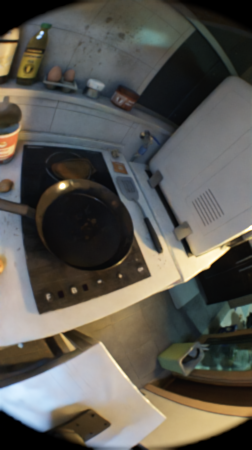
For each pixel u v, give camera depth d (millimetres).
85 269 290
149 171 733
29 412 86
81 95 387
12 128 302
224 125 391
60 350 763
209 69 442
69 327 251
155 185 660
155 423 158
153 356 1054
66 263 279
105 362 223
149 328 1192
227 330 1477
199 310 1599
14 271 245
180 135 532
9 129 301
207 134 446
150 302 1339
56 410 116
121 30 241
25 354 618
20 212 260
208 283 1697
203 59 387
